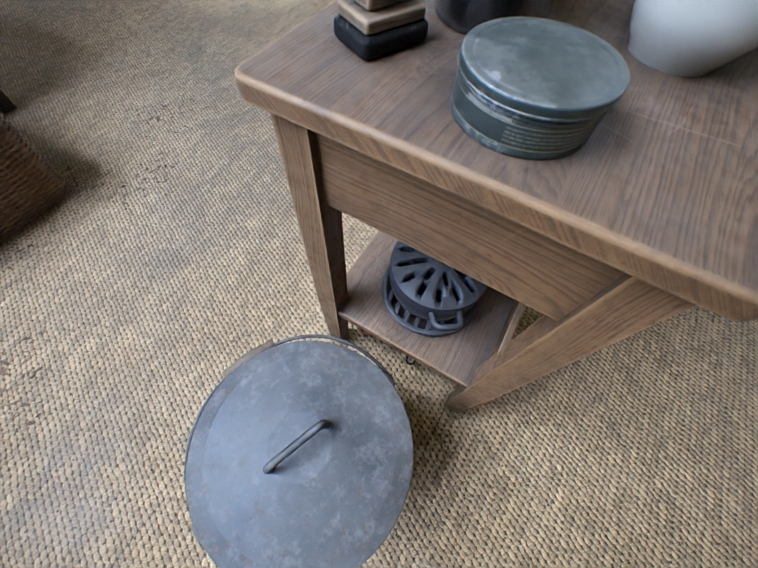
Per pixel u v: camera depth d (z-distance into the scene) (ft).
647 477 2.194
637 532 2.048
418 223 0.972
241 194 3.233
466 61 0.620
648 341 2.661
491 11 0.824
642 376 2.521
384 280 2.022
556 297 0.900
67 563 1.874
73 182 3.223
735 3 0.676
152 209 3.103
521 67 0.611
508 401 2.395
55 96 3.830
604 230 0.587
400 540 1.978
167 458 2.134
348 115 0.709
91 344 2.469
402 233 1.051
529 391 2.435
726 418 2.398
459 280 1.659
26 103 3.747
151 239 2.942
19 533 1.930
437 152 0.664
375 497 1.302
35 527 1.945
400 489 1.335
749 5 0.671
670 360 2.592
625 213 0.607
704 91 0.806
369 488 1.311
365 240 3.027
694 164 0.678
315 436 1.362
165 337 2.519
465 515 2.052
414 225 0.988
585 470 2.198
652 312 0.729
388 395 1.510
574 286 0.834
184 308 2.639
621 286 0.719
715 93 0.803
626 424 2.349
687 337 2.692
